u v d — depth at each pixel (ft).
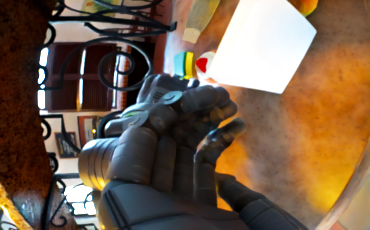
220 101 0.252
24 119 0.935
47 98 7.018
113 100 9.721
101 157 0.388
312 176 0.592
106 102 9.064
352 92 0.432
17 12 0.411
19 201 0.578
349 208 0.996
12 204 0.487
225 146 0.330
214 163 0.323
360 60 0.371
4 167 0.532
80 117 8.495
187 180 0.232
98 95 8.689
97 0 1.282
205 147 0.321
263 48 0.482
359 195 0.939
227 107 0.289
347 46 0.403
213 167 0.309
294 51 0.551
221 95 0.249
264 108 0.836
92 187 0.404
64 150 8.342
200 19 1.186
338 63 0.463
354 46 0.375
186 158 0.265
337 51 0.452
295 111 0.680
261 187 0.848
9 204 0.471
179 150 0.276
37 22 0.780
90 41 1.464
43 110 7.355
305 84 0.620
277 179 0.761
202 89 0.201
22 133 0.883
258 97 0.865
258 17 0.381
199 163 0.300
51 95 7.120
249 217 0.174
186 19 1.474
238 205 0.219
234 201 0.238
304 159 0.637
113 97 9.665
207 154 0.312
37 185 0.982
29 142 1.009
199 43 1.309
